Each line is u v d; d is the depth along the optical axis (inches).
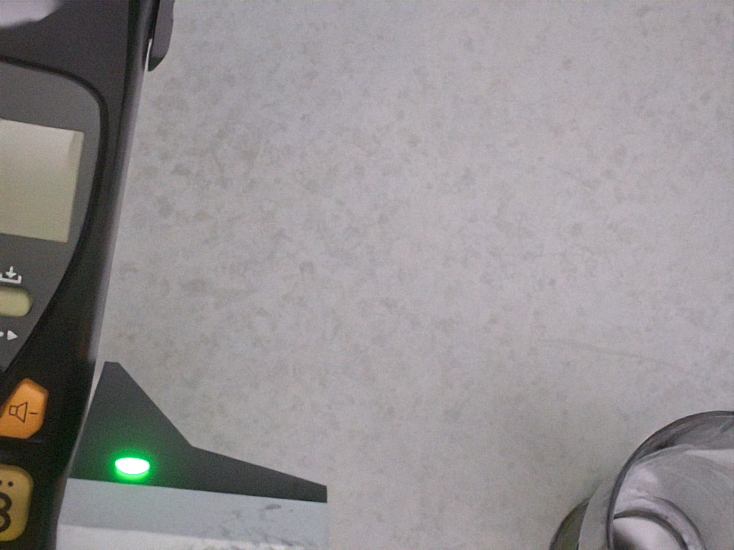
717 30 20.23
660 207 19.79
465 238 19.65
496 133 19.90
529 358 19.41
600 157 19.89
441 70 20.03
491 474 19.14
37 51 11.44
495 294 19.54
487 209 19.73
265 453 19.11
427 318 19.46
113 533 10.25
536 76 20.05
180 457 11.21
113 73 11.53
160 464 11.04
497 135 19.90
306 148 19.80
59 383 12.12
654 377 19.41
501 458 19.18
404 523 19.01
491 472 19.15
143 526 10.30
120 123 11.64
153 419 11.85
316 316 19.43
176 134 19.78
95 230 11.83
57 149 11.71
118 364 12.95
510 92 20.00
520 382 19.35
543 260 19.63
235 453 19.10
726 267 19.68
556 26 20.18
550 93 20.02
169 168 19.70
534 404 19.31
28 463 12.28
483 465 19.16
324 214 19.66
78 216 11.85
